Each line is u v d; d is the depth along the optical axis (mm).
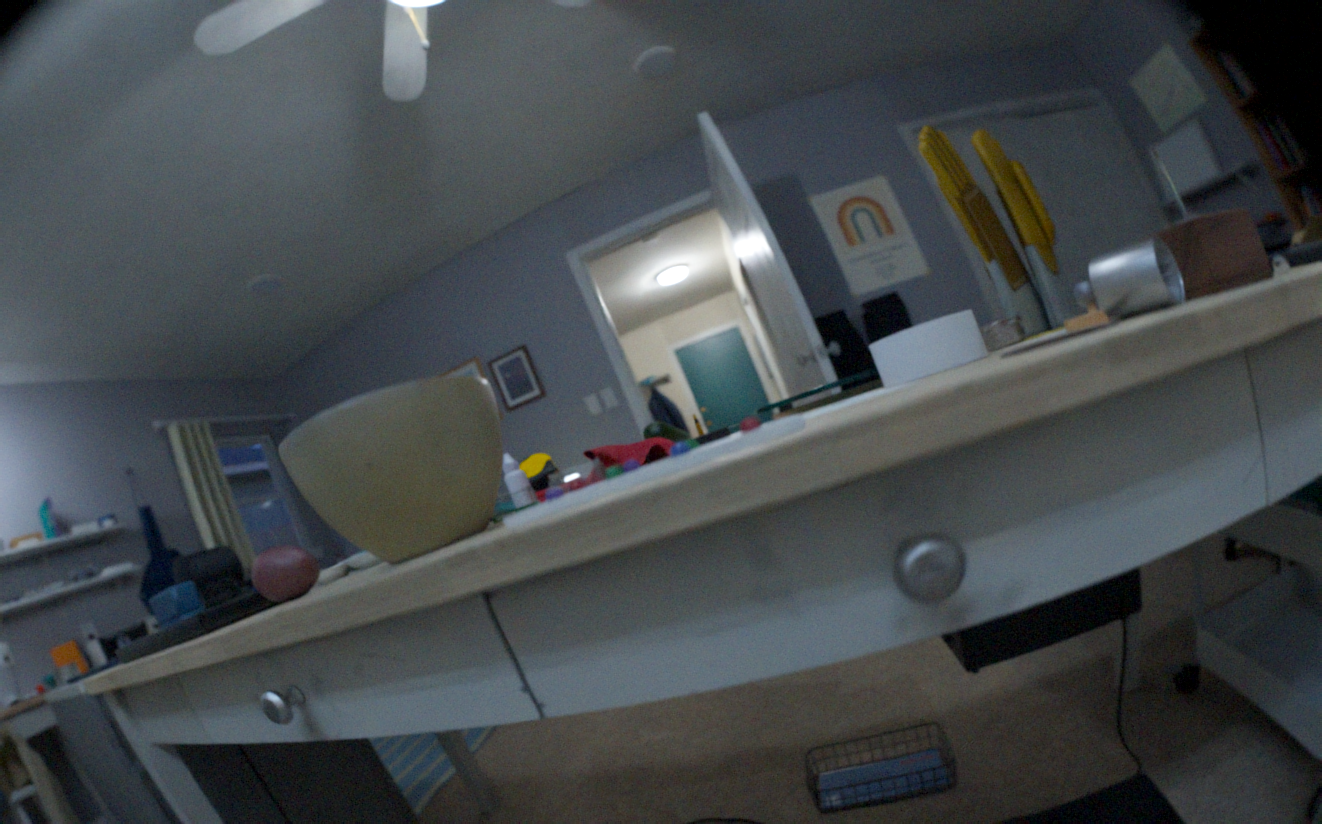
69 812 637
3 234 859
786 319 1901
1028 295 561
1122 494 186
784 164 2163
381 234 2242
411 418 315
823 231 2198
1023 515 205
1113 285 195
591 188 2456
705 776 1056
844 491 228
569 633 286
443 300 2837
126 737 586
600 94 1737
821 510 233
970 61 1696
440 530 351
